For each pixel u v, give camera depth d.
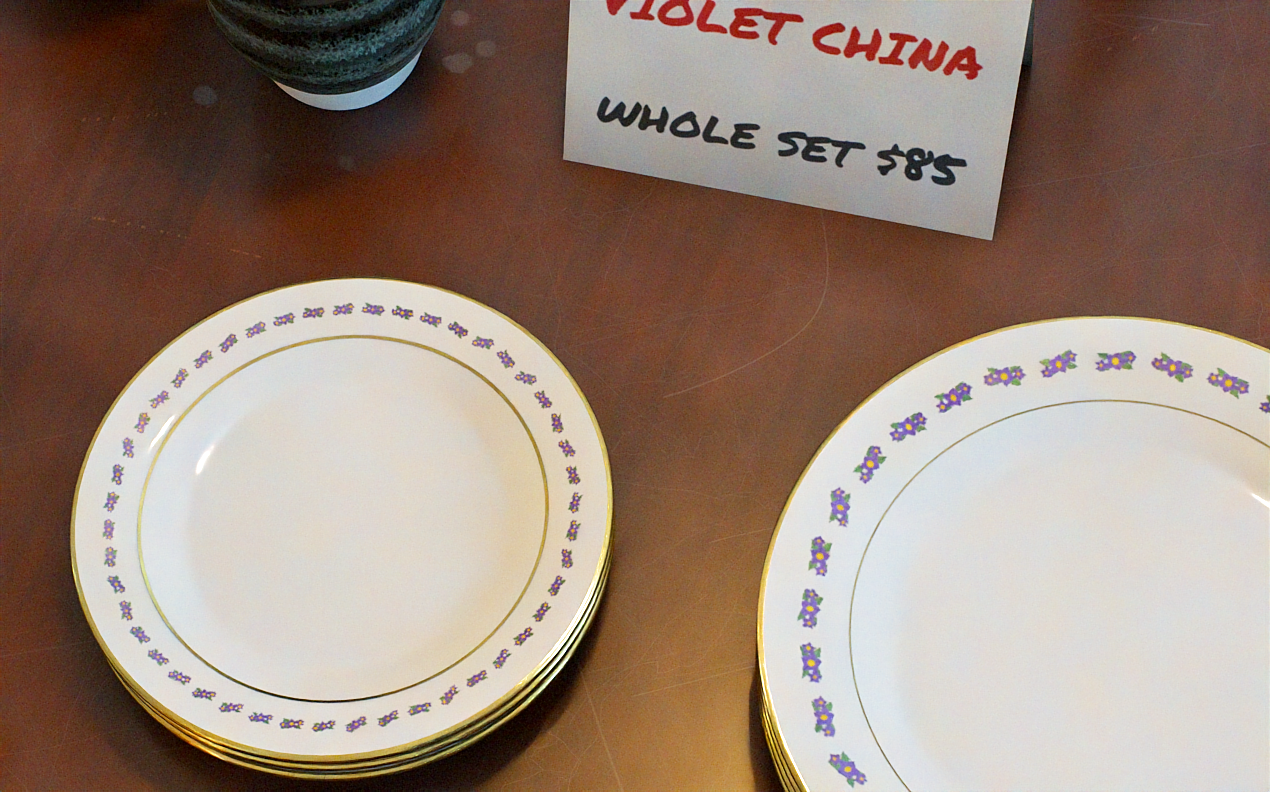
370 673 0.805
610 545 0.821
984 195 0.884
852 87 0.871
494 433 0.841
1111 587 0.802
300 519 0.832
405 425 0.846
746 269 0.892
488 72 0.933
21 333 0.891
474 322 0.852
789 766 0.768
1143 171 0.904
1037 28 0.933
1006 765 0.777
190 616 0.815
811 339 0.879
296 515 0.832
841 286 0.888
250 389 0.851
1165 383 0.826
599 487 0.823
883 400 0.822
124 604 0.812
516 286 0.892
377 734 0.788
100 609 0.810
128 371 0.882
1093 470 0.821
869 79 0.868
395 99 0.929
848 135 0.882
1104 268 0.887
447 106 0.927
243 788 0.813
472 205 0.908
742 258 0.894
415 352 0.853
